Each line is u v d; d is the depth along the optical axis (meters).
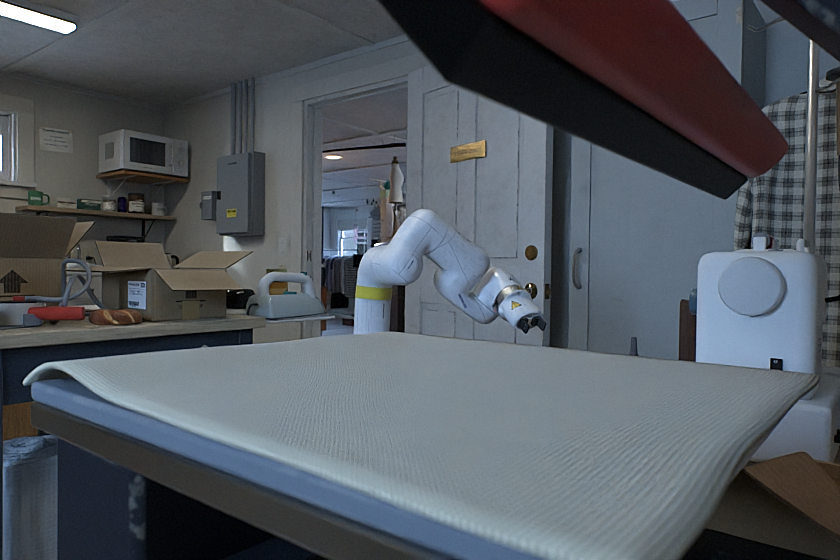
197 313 1.603
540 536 0.166
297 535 0.230
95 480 0.380
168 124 4.553
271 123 3.792
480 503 0.189
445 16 0.185
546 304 2.340
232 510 0.255
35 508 1.346
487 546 0.177
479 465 0.226
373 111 4.630
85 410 0.343
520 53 0.194
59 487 0.414
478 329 2.615
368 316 1.248
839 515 0.494
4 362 1.237
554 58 0.207
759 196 1.583
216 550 0.392
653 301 1.964
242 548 0.408
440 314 2.796
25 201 3.871
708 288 0.807
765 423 0.294
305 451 0.240
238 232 3.836
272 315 1.795
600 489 0.203
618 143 0.288
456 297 1.235
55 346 1.311
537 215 2.349
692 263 1.890
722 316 0.797
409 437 0.262
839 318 1.520
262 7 2.798
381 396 0.352
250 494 0.248
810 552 0.413
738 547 0.422
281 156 3.733
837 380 0.892
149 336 1.442
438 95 2.815
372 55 3.255
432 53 0.188
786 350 0.752
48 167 3.971
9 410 3.302
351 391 0.364
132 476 0.353
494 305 1.233
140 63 3.598
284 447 0.245
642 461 0.233
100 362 0.383
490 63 0.190
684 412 0.315
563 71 0.215
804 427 0.723
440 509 0.184
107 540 0.370
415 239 1.153
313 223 3.626
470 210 2.636
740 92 0.316
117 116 4.312
